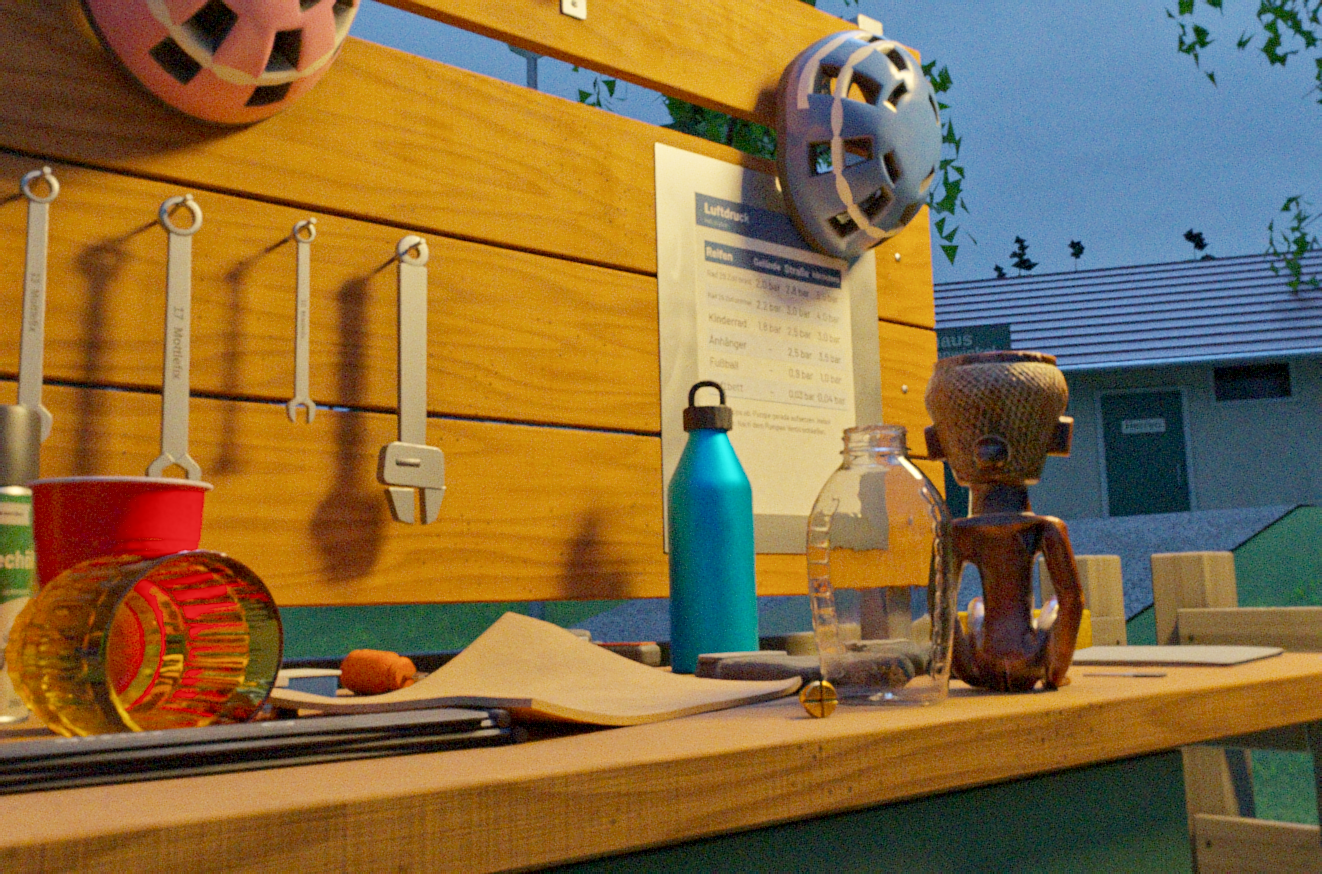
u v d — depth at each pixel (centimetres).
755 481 118.2
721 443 103.7
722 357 117.4
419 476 91.6
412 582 93.7
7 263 78.2
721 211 119.7
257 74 82.9
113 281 82.3
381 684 83.8
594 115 111.1
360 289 93.9
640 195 113.5
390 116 97.5
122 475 81.1
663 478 110.9
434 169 99.5
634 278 111.8
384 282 95.3
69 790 42.2
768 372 121.2
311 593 88.4
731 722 60.0
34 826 35.1
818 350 126.3
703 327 116.3
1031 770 63.5
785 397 122.3
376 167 96.1
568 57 111.0
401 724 49.6
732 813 50.1
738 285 120.0
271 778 44.0
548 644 82.7
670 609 102.7
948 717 60.1
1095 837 69.2
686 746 50.6
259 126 90.3
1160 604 192.0
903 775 57.1
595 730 57.9
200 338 85.5
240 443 86.4
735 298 119.5
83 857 34.6
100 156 82.7
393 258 96.1
